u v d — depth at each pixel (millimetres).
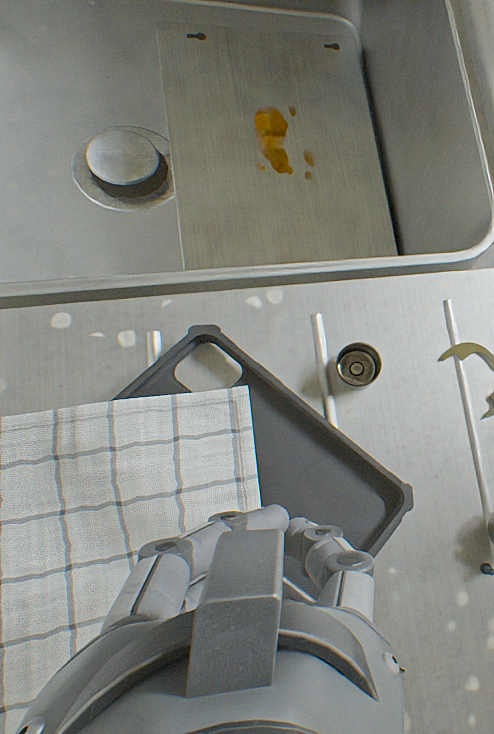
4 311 267
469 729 294
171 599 137
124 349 282
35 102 581
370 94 732
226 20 688
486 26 408
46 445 254
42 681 236
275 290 318
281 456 290
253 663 93
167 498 258
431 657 297
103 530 253
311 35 705
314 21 735
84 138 590
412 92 542
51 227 556
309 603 269
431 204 528
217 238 594
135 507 254
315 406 309
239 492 271
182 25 644
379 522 299
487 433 343
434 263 359
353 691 107
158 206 599
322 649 106
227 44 658
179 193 592
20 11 600
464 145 423
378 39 651
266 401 294
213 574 98
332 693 101
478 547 322
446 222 490
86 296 290
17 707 231
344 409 314
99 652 105
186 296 299
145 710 87
